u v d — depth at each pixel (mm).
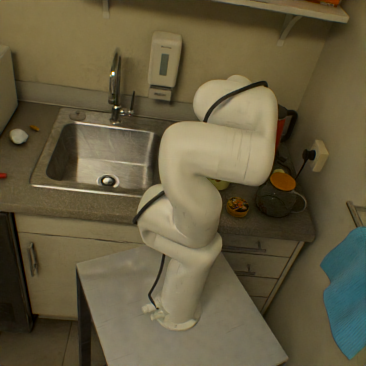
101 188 1363
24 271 1598
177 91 1666
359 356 1073
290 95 1684
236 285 1116
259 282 1624
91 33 1498
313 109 1564
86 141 1676
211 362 943
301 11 1235
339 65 1388
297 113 1727
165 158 593
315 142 1437
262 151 578
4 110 1473
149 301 1035
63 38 1510
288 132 1642
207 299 1068
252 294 1683
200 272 839
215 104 635
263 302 1726
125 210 1308
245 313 1055
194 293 909
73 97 1671
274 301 1738
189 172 605
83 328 1269
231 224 1339
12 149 1440
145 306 988
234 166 586
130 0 1420
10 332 1841
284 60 1578
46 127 1568
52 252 1480
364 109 1193
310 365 1342
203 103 665
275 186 1336
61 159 1590
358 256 992
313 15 1244
